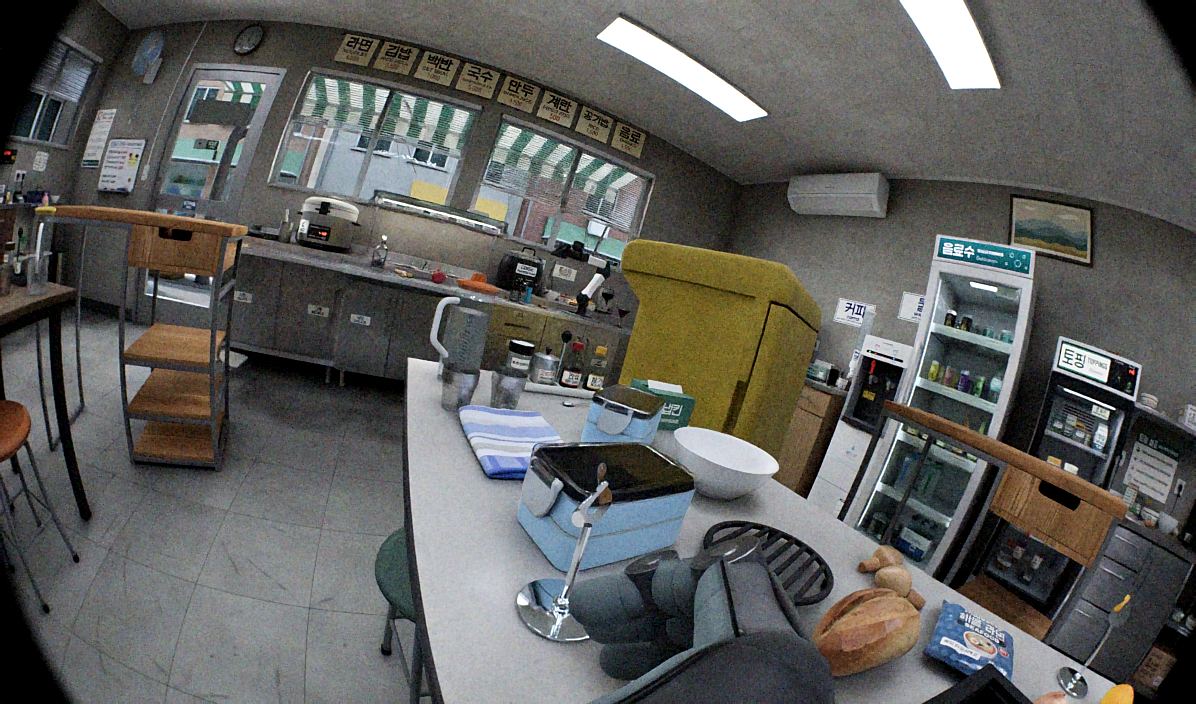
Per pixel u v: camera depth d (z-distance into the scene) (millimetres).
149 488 713
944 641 269
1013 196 1637
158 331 952
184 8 847
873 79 1595
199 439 1072
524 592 321
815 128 2439
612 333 3244
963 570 1666
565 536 369
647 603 88
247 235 1820
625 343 3975
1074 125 777
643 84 2636
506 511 455
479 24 2079
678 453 668
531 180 3143
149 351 790
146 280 1671
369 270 2131
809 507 701
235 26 1397
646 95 2807
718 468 600
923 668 260
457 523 398
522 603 306
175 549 614
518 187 3123
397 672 727
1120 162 625
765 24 1542
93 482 478
